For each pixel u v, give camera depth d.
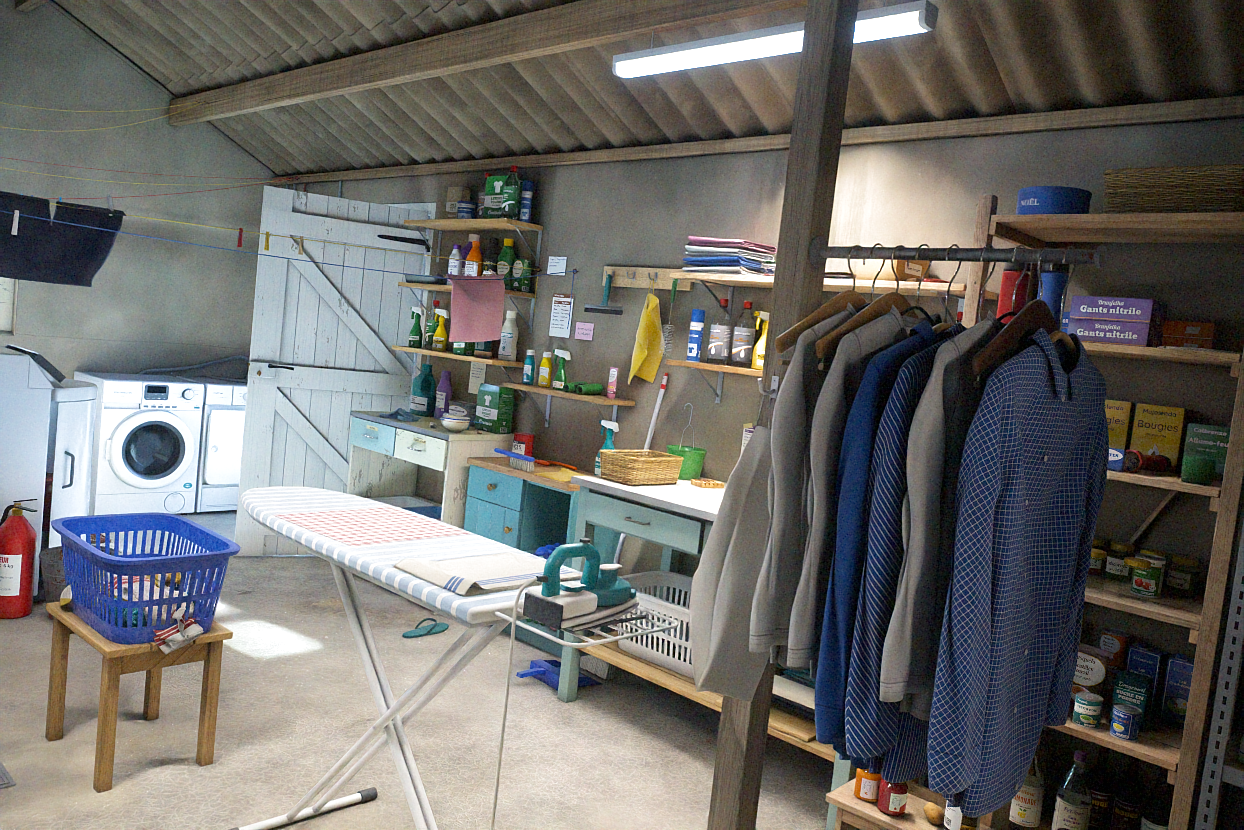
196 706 3.311
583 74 4.037
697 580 1.875
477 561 2.157
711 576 1.838
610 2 3.441
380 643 4.149
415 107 5.013
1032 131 3.135
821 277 1.820
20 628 3.857
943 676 1.366
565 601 1.748
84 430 4.323
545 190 4.803
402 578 1.980
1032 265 3.080
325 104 5.420
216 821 2.601
